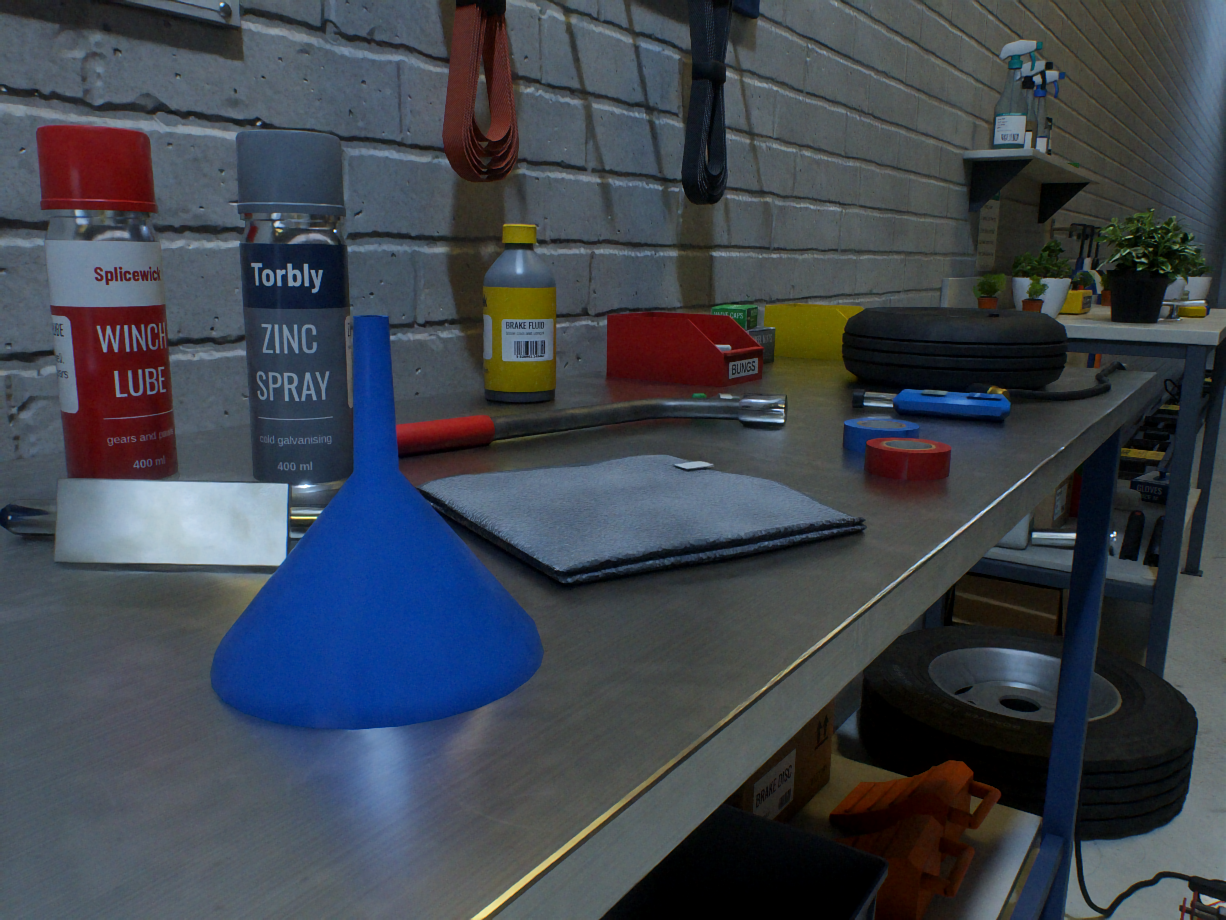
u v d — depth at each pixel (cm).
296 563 34.3
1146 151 540.2
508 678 34.0
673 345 116.3
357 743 30.3
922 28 216.6
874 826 144.7
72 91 70.5
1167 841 183.7
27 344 70.1
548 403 99.6
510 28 107.4
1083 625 140.0
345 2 89.0
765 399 86.8
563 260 120.4
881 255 213.2
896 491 64.2
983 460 74.5
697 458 73.7
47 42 68.7
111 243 58.0
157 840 25.2
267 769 28.7
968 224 266.4
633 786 28.1
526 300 96.9
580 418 83.1
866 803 148.8
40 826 25.8
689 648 38.0
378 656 32.1
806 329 147.0
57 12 69.0
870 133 198.9
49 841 25.1
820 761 155.9
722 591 44.6
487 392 100.5
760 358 121.1
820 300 188.4
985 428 88.7
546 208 116.4
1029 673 224.8
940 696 199.2
